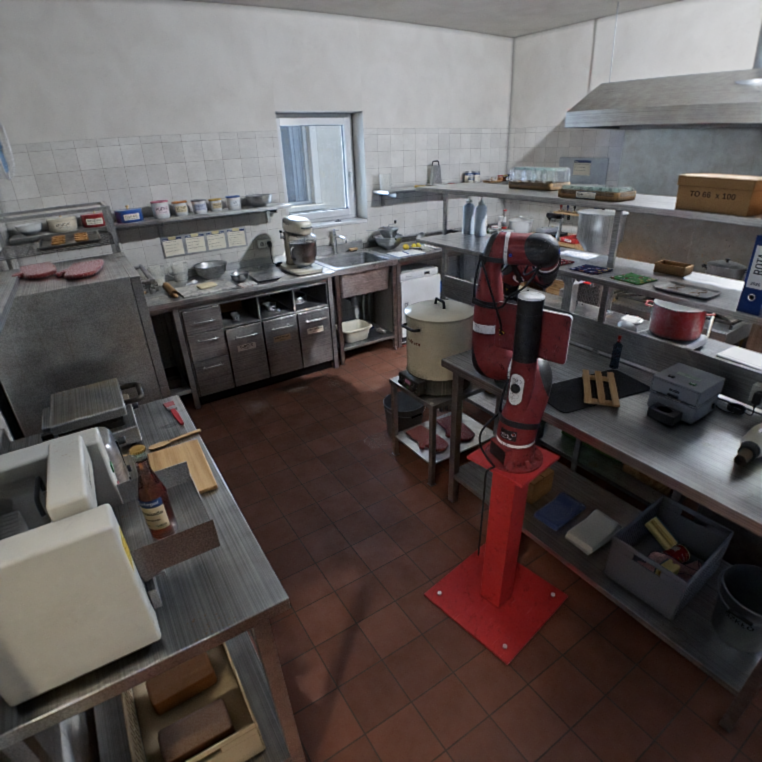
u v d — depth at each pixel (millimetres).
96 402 1585
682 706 1575
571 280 2550
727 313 1511
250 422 3477
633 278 1864
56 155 3091
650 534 2055
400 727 1577
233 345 3651
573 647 1813
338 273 3937
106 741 1385
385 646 1858
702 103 2880
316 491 2746
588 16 3914
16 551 734
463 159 4973
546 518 2167
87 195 3283
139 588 866
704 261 3840
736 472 1395
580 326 2271
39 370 1738
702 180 1475
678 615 1695
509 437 1596
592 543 1977
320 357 4134
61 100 2992
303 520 2531
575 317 2282
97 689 854
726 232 3633
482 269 1555
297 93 3818
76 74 2983
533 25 4239
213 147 3627
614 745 1482
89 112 3105
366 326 4524
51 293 1671
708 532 1854
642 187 4105
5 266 2668
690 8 3356
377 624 1950
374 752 1507
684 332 2135
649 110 3164
